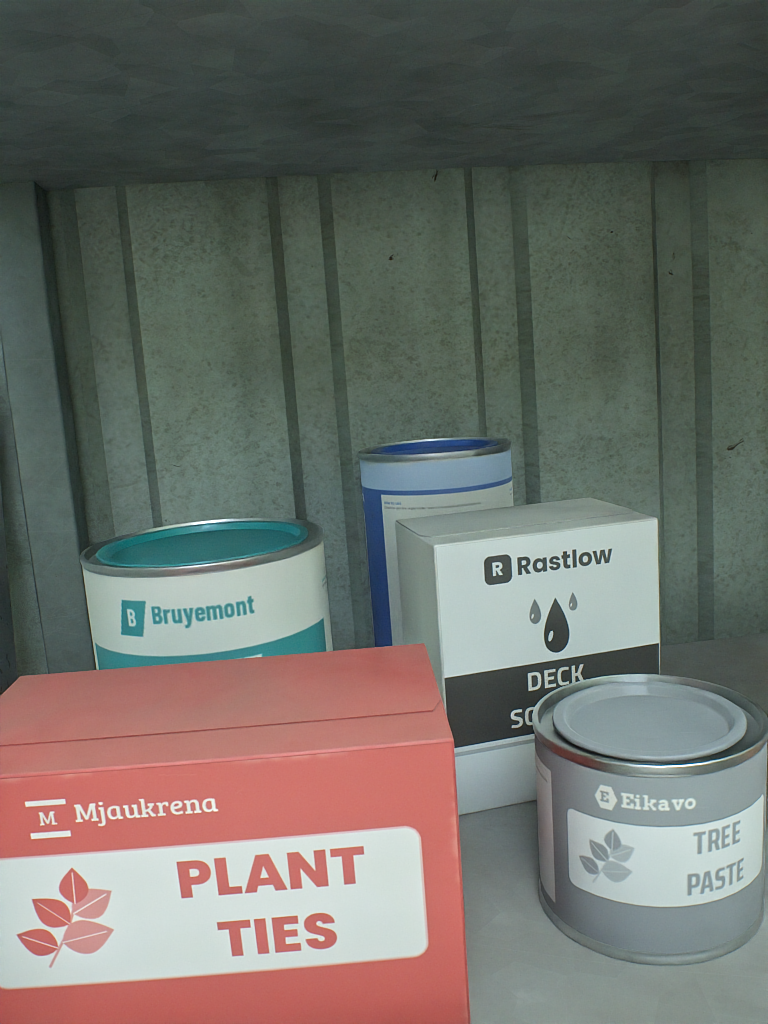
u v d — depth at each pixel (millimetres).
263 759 254
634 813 287
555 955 304
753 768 291
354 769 255
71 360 550
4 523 560
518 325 594
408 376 580
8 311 495
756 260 599
